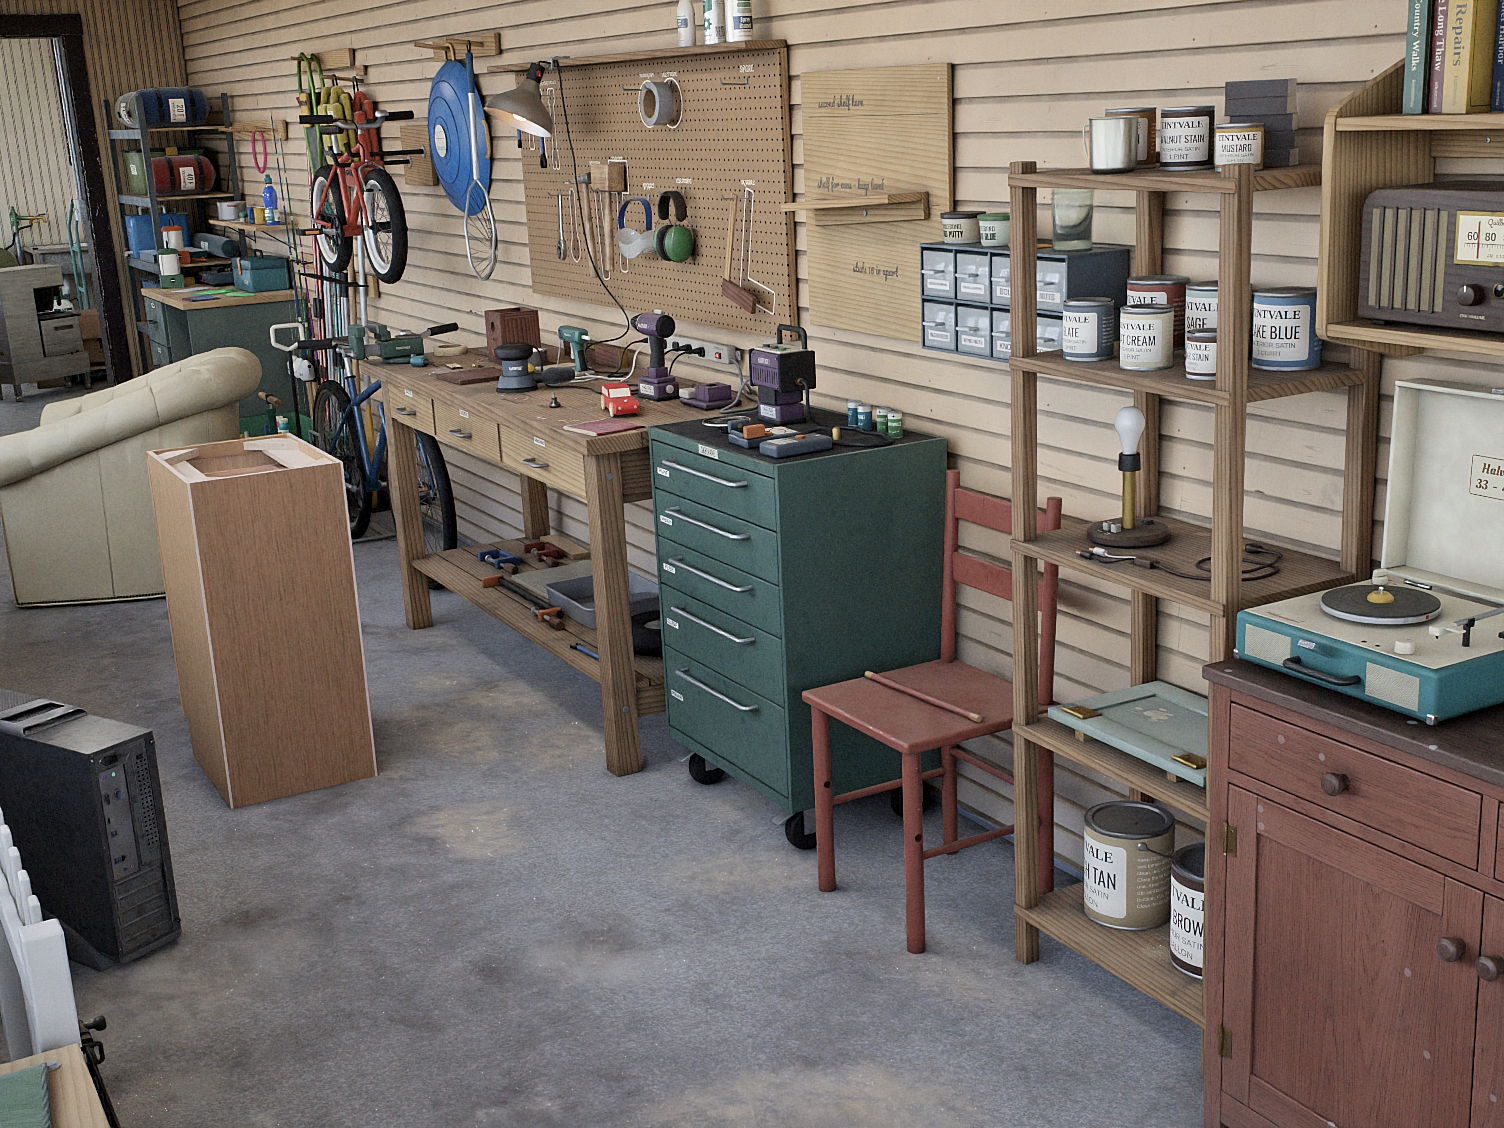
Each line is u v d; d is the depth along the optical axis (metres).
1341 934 2.538
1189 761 2.984
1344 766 2.467
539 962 3.532
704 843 4.057
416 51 6.507
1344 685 2.449
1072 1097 2.979
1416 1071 2.458
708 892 3.806
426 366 5.481
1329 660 2.501
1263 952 2.688
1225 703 2.657
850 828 4.102
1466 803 2.292
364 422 7.915
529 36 5.583
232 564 4.266
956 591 4.009
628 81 4.959
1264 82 2.807
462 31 6.066
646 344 4.996
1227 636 2.785
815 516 3.748
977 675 3.730
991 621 3.916
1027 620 3.247
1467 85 2.403
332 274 7.826
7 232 13.664
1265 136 2.836
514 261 6.011
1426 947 2.403
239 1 8.527
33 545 6.250
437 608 6.079
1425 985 2.416
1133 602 3.406
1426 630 2.511
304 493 4.316
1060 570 3.659
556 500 6.060
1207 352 2.780
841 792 3.939
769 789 3.959
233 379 6.325
